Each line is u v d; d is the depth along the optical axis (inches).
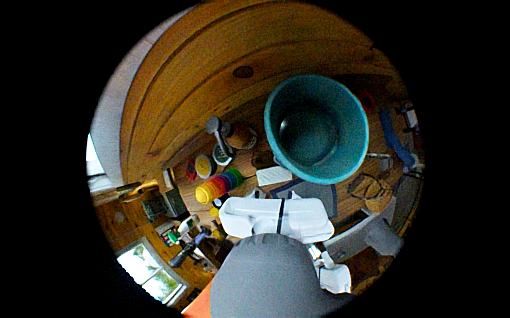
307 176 6.26
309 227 4.05
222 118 11.40
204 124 11.77
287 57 4.88
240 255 2.25
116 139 2.70
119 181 7.24
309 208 5.41
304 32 2.21
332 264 4.03
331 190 12.02
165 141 10.04
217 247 67.81
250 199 7.27
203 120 10.73
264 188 14.75
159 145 9.88
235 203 6.83
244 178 15.48
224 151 5.80
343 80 7.02
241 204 6.69
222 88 6.95
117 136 2.66
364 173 9.74
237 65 4.96
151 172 16.93
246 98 9.91
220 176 11.92
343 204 11.56
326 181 5.90
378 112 7.30
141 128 5.09
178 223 35.41
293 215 5.20
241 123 9.09
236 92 8.32
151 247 21.01
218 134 5.74
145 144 7.44
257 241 2.75
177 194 41.44
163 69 2.42
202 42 2.17
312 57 4.70
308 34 2.31
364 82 6.34
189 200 20.17
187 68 3.43
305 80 5.67
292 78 5.55
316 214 4.73
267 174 13.53
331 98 6.47
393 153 6.84
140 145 6.82
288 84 5.94
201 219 19.98
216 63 4.14
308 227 4.06
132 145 5.63
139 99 2.78
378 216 9.07
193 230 39.48
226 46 3.06
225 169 16.10
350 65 4.50
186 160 18.64
